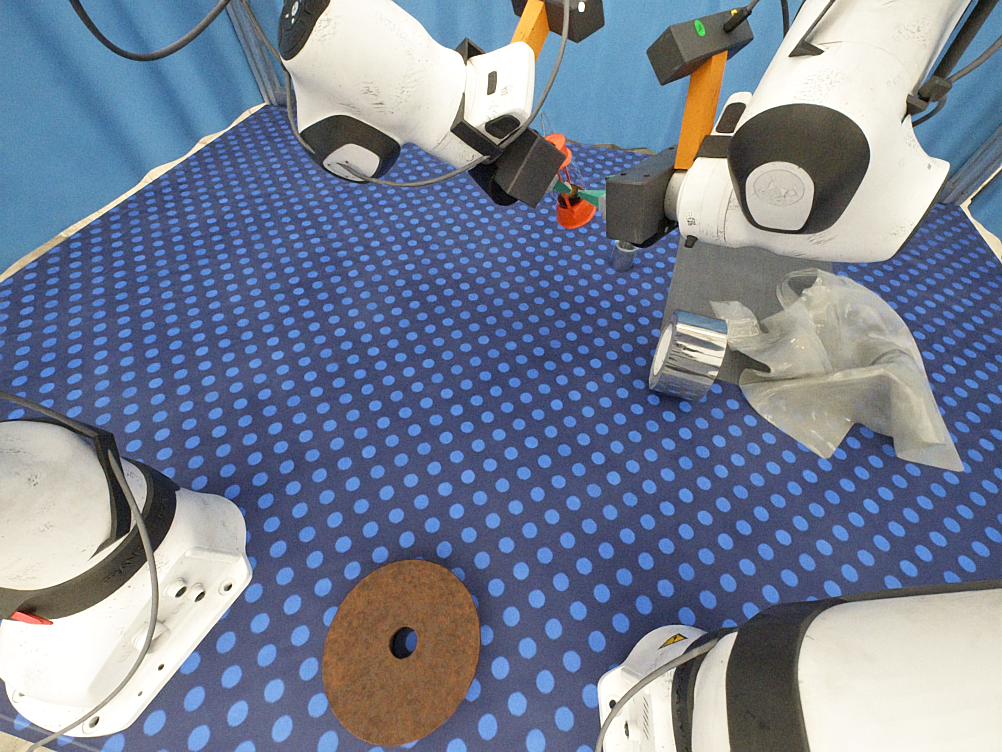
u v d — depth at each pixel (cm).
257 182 92.0
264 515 49.1
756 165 28.3
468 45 37.6
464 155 40.4
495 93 36.2
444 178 41.6
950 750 9.0
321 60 30.8
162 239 79.2
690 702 28.8
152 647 37.8
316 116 37.1
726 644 14.4
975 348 68.6
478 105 37.1
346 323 67.8
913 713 9.7
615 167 100.9
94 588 33.3
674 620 43.9
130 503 33.0
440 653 38.6
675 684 31.4
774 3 79.9
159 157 93.9
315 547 47.2
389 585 41.9
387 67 32.2
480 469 53.4
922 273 79.9
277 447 54.4
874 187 27.9
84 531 30.9
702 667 29.6
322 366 62.4
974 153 89.5
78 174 79.5
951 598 12.2
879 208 29.2
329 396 59.3
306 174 94.7
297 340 65.3
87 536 31.2
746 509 51.3
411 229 83.5
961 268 81.1
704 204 38.1
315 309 69.5
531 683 40.4
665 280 76.5
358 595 41.2
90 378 59.9
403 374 62.0
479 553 47.3
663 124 100.7
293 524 48.6
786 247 35.8
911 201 28.6
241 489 50.9
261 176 93.6
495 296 72.6
